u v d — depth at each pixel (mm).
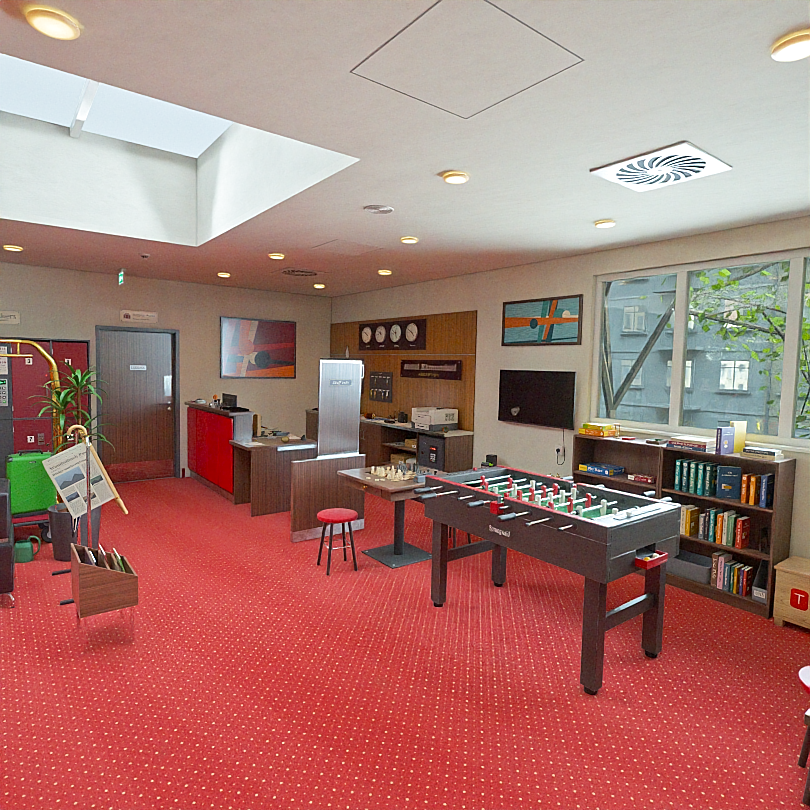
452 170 2991
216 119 4276
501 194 3390
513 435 5845
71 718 2497
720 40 1761
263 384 8279
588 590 2755
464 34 1760
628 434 4782
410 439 6874
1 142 4215
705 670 3016
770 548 3633
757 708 2686
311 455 6169
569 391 5169
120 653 3055
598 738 2442
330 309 8897
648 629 3142
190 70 2017
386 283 7256
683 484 4127
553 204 3573
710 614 3711
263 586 4006
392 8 1639
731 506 4098
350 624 3454
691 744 2416
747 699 2757
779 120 2311
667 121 2343
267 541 5008
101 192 4648
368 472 4725
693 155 2677
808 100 2136
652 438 4608
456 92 2135
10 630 3283
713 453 3908
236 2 1628
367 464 7339
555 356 5384
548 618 3598
